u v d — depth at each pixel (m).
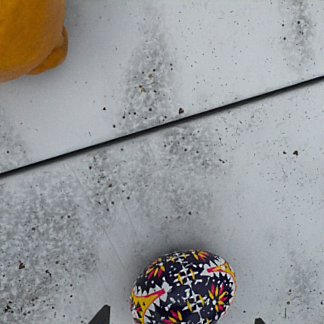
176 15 0.273
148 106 0.280
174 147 0.288
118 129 0.279
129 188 0.287
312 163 0.307
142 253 0.297
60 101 0.270
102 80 0.272
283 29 0.287
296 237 0.315
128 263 0.296
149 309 0.264
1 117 0.266
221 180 0.297
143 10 0.269
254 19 0.282
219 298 0.268
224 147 0.294
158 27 0.273
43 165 0.279
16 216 0.278
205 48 0.280
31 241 0.282
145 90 0.278
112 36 0.269
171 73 0.279
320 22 0.290
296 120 0.299
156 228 0.295
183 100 0.283
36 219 0.280
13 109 0.266
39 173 0.276
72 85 0.270
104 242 0.291
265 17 0.283
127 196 0.288
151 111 0.281
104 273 0.295
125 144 0.283
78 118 0.274
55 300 0.292
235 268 0.311
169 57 0.277
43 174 0.276
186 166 0.291
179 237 0.299
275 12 0.284
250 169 0.300
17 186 0.275
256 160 0.299
